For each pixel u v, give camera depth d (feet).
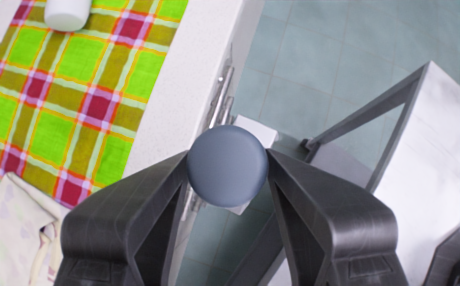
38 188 0.937
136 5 1.003
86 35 0.995
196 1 1.002
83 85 0.973
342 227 0.234
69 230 0.234
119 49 0.984
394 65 3.940
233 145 0.391
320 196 0.285
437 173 1.101
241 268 3.043
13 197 0.846
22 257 0.860
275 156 0.422
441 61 3.941
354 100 3.891
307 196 0.290
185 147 0.945
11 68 0.993
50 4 0.809
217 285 3.664
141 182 0.330
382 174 1.118
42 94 0.975
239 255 3.703
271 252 3.001
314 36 4.002
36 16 1.016
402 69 3.932
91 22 1.001
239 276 2.979
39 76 0.983
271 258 2.994
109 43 0.988
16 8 1.031
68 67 0.983
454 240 1.037
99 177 0.937
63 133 0.956
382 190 1.101
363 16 4.033
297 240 0.363
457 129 1.120
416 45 3.974
